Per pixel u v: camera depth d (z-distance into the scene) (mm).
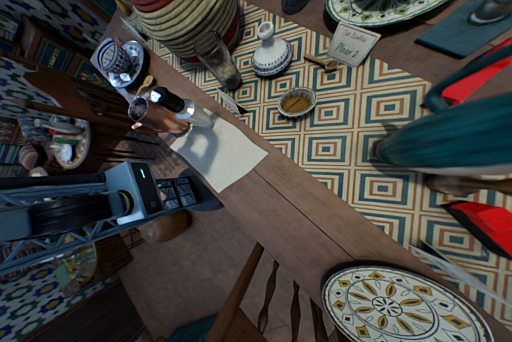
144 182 482
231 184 306
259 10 279
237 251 1130
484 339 161
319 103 240
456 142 102
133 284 1625
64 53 973
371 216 215
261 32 205
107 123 406
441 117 114
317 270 244
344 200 228
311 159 245
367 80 216
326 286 221
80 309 1371
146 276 1543
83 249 1067
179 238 1360
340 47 211
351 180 224
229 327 200
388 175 207
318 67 241
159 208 486
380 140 211
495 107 86
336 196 234
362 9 213
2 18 825
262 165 280
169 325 1414
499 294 170
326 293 221
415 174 197
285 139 262
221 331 189
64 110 330
